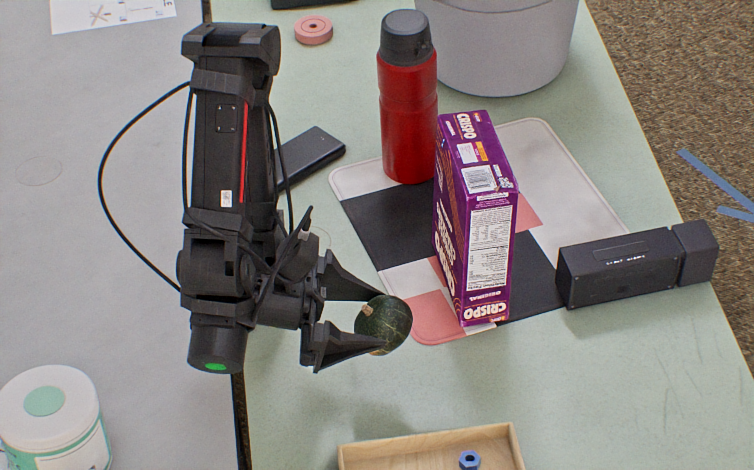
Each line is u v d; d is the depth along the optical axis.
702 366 1.712
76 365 1.757
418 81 1.864
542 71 2.103
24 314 1.828
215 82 1.516
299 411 1.687
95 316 1.819
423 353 1.747
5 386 1.589
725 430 1.638
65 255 1.907
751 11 3.574
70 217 1.964
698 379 1.697
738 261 2.910
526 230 1.901
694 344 1.739
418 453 1.626
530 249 1.873
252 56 1.514
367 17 2.298
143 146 2.074
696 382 1.693
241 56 1.515
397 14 1.855
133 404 1.706
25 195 2.004
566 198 1.946
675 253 1.759
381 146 2.050
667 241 1.772
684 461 1.607
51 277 1.877
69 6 2.359
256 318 1.583
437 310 1.798
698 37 3.500
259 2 2.344
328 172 2.012
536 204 1.939
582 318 1.779
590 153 2.018
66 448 1.549
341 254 1.885
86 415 1.553
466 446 1.630
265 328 1.790
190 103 1.513
